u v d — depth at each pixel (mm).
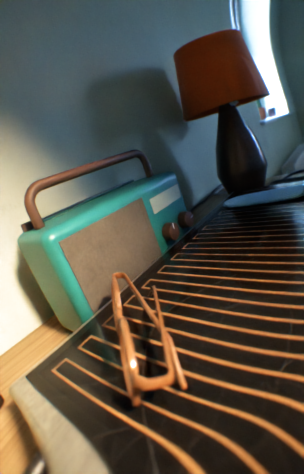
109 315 232
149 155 561
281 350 136
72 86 414
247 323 167
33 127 361
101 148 459
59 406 144
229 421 107
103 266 270
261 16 1686
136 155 374
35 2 368
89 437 120
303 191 341
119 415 128
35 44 359
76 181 416
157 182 352
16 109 338
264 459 93
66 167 403
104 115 468
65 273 240
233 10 1720
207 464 96
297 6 1921
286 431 97
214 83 494
